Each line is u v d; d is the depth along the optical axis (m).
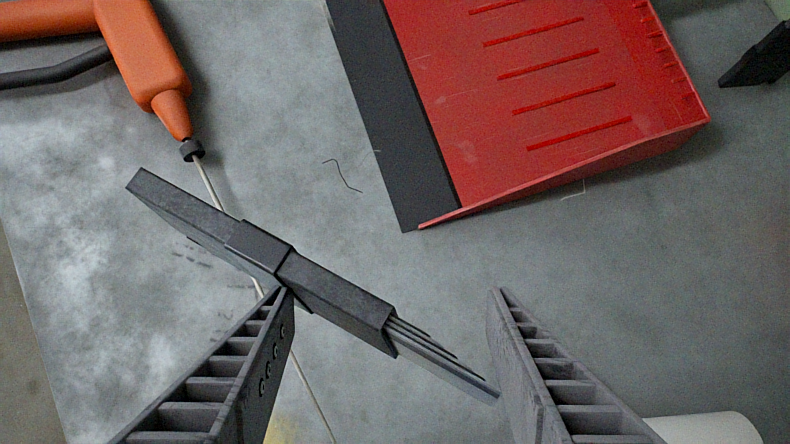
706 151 0.463
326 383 0.401
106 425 0.388
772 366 0.417
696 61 0.485
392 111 0.456
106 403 0.392
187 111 0.437
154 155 0.442
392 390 0.402
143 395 0.394
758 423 0.406
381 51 0.469
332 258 0.426
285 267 0.150
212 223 0.156
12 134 0.442
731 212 0.449
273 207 0.435
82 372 0.397
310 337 0.410
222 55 0.468
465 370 0.139
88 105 0.451
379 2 0.480
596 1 0.494
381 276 0.424
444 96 0.462
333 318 0.172
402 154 0.447
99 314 0.408
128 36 0.438
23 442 1.190
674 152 0.461
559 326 0.419
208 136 0.448
